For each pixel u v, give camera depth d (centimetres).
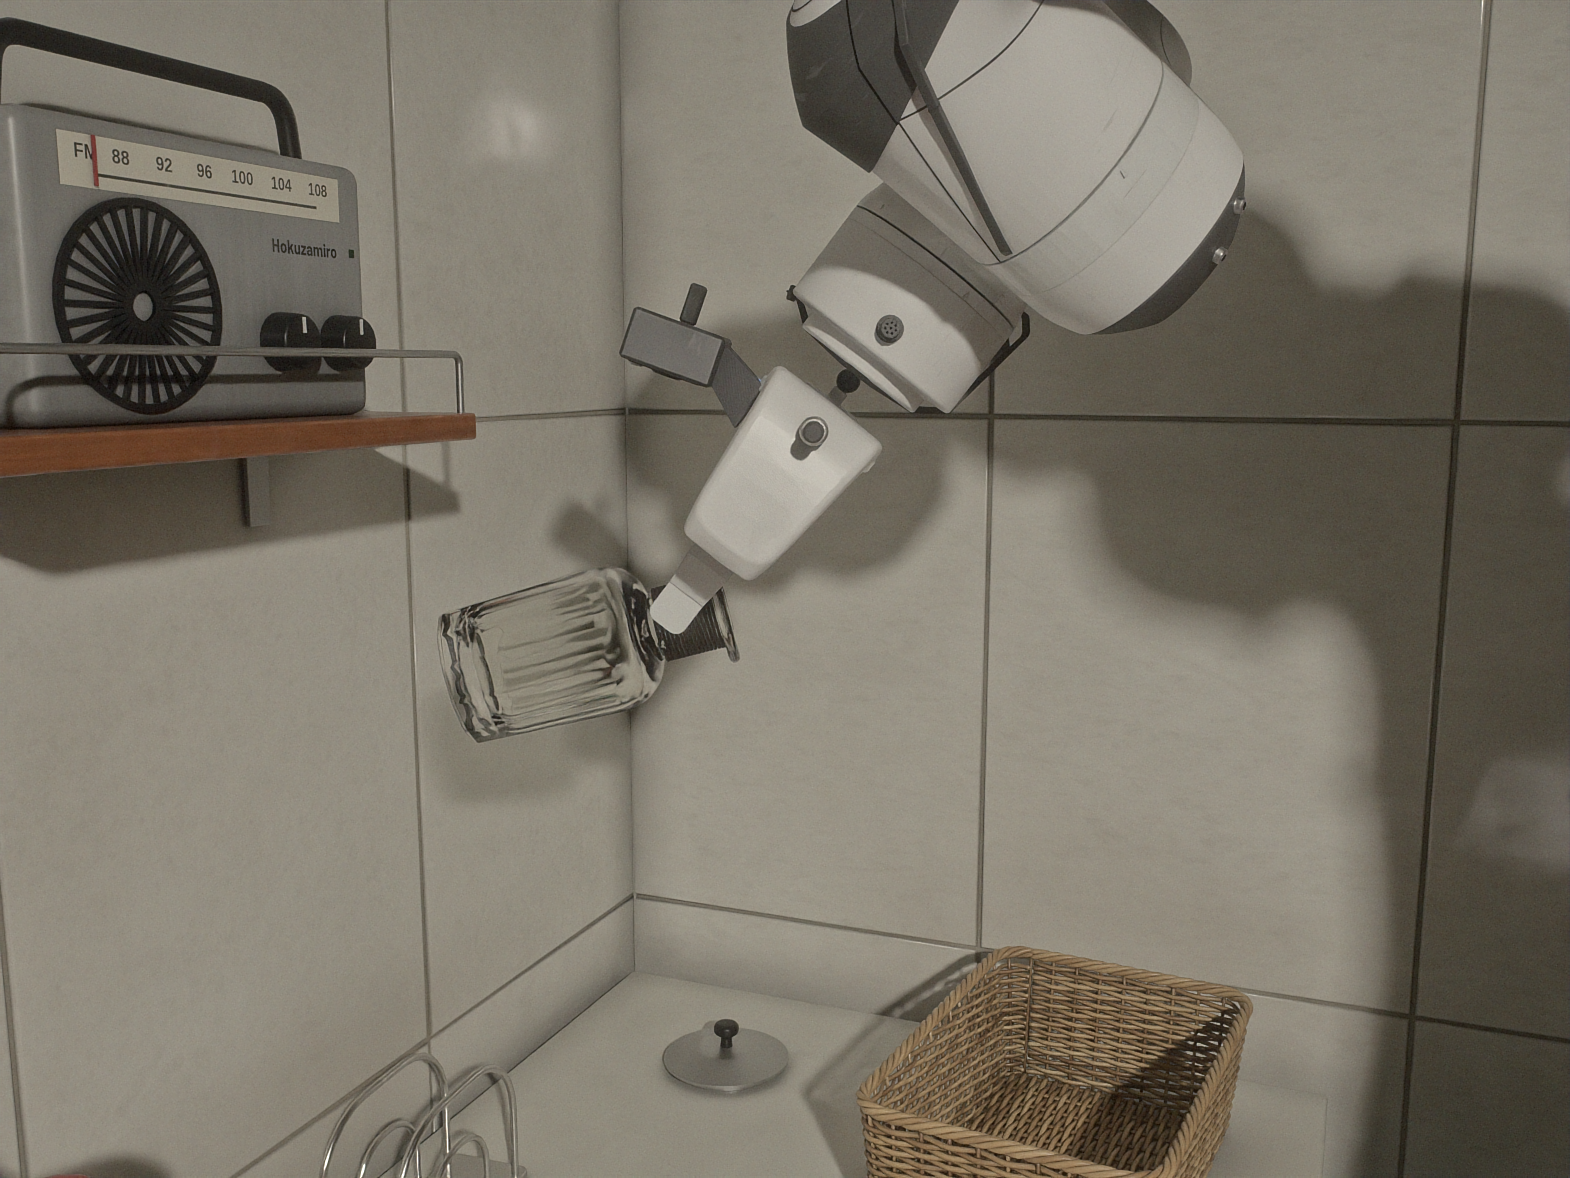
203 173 60.8
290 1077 82.0
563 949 110.0
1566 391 88.8
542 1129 94.0
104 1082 69.6
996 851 107.4
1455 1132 97.8
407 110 86.4
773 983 116.4
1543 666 91.5
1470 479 91.6
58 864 66.3
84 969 68.1
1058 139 48.5
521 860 103.6
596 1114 95.9
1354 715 96.3
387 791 88.8
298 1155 83.1
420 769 91.8
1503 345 89.7
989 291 59.4
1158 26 57.2
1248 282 94.9
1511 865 94.0
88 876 68.0
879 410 105.9
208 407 62.0
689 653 65.1
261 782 78.4
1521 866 93.7
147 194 58.1
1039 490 102.3
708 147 107.9
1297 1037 101.0
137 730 70.2
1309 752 97.8
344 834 85.2
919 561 106.4
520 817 103.1
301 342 64.9
